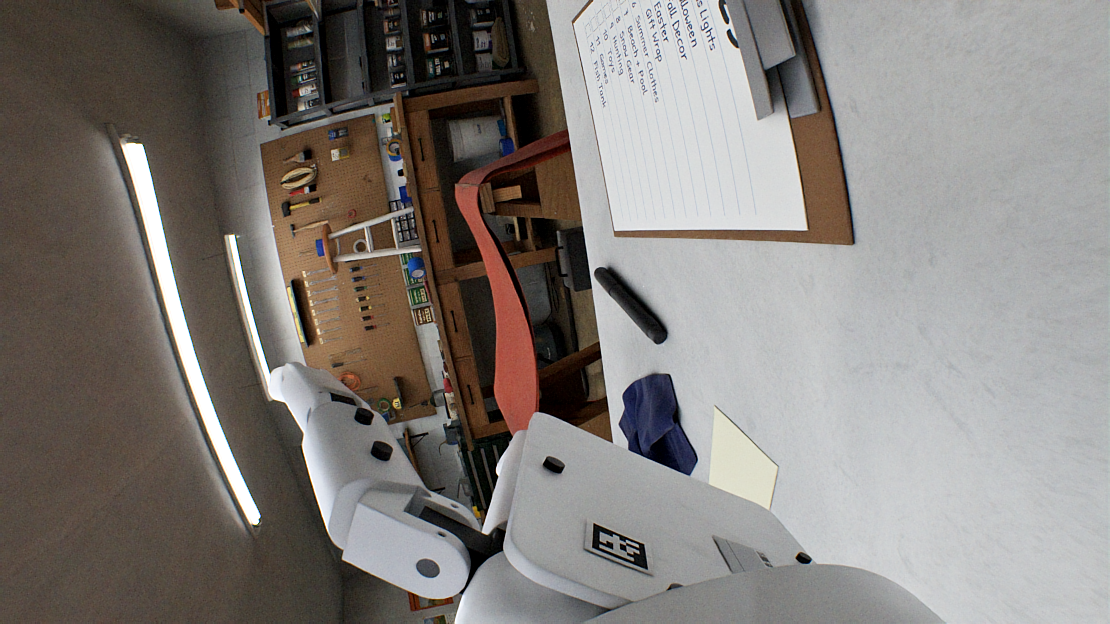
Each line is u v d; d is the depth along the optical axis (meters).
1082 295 0.129
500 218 3.661
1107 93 0.119
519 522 0.075
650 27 0.346
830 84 0.208
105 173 1.971
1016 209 0.138
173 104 2.711
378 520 0.075
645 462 0.140
